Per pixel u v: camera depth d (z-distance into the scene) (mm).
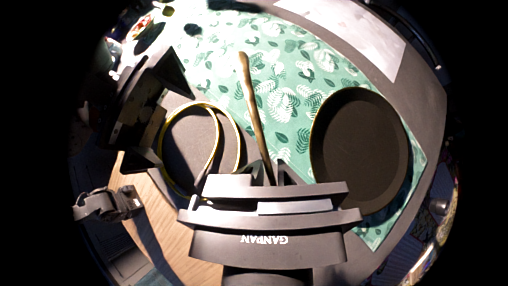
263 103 244
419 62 223
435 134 214
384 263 346
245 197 69
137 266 493
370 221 223
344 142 228
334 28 243
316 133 226
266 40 250
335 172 227
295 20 250
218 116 249
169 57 90
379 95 218
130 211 284
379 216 222
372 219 223
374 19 237
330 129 231
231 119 240
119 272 334
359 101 229
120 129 92
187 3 280
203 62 257
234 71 251
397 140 220
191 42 263
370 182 222
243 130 245
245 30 255
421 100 221
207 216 63
